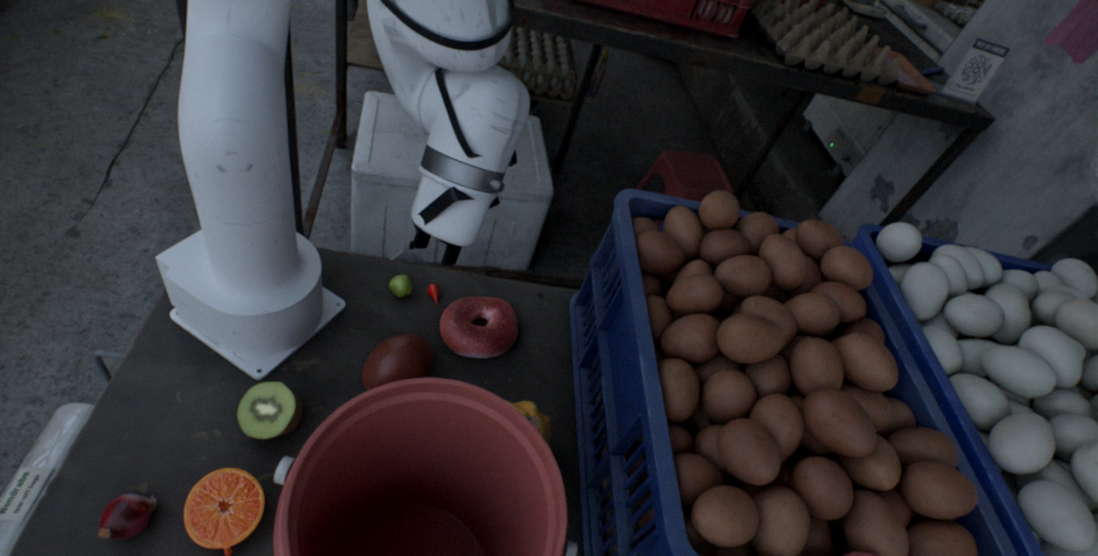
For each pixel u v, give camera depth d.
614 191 2.285
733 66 1.182
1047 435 0.475
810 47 1.246
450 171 0.500
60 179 1.642
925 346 0.577
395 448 0.445
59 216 1.557
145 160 1.773
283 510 0.318
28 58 1.953
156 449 0.507
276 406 0.522
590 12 1.126
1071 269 0.717
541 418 0.521
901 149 1.675
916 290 0.616
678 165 2.047
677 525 0.382
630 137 2.597
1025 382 0.524
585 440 0.596
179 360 0.568
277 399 0.525
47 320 1.353
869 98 1.264
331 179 1.926
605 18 1.124
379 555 0.492
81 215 1.577
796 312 0.530
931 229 1.548
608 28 1.102
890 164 1.709
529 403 0.536
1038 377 0.519
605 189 2.279
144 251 1.551
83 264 1.478
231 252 0.504
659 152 2.573
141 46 2.154
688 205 0.637
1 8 2.100
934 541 0.422
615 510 0.476
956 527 0.426
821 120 2.326
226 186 0.448
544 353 0.688
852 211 1.841
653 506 0.412
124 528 0.438
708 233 0.594
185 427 0.526
